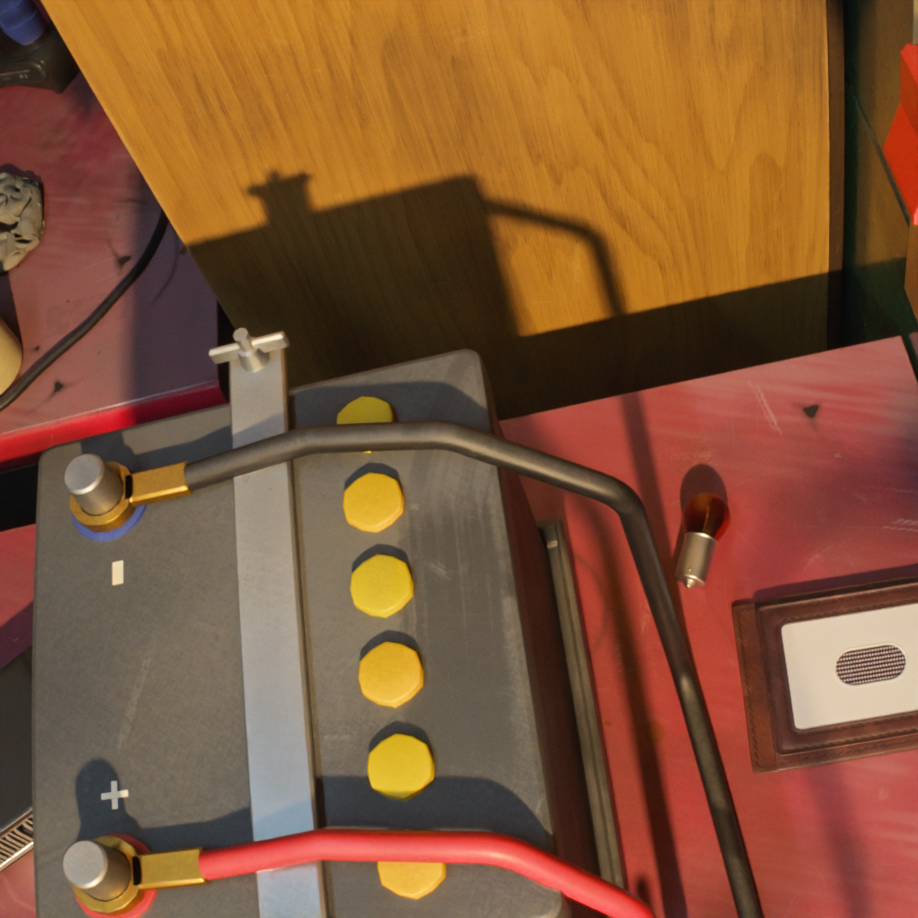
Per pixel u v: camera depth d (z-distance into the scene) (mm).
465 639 429
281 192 666
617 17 588
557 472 455
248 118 618
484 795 402
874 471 627
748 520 631
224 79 594
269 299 740
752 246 746
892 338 661
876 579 601
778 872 546
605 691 605
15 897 615
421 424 452
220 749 428
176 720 437
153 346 831
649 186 694
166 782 426
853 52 613
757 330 819
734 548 625
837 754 558
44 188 932
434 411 474
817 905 534
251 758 418
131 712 442
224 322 845
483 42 594
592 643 618
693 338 819
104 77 581
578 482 456
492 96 625
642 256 744
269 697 428
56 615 467
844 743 557
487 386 479
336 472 470
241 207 672
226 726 432
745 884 534
